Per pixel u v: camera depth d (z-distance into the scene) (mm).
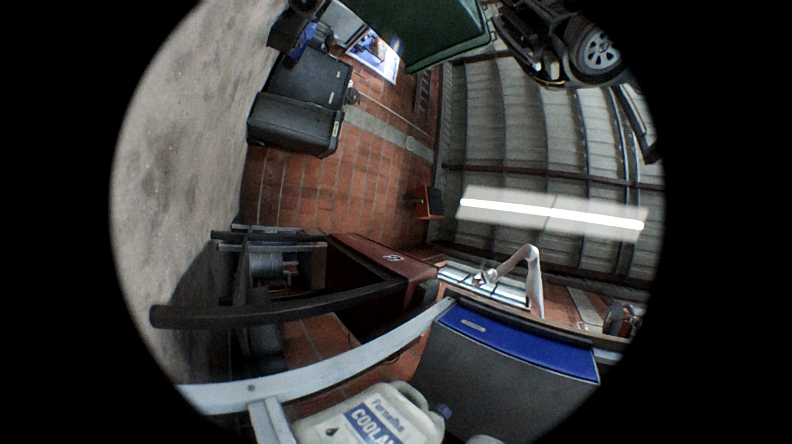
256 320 232
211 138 400
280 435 69
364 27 1496
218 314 184
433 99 3701
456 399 302
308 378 183
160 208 160
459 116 4422
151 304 91
